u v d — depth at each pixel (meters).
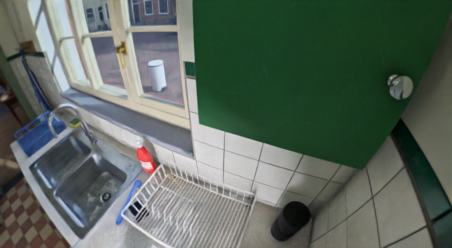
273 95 0.266
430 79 0.210
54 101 1.361
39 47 0.869
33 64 1.152
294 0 0.177
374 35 0.159
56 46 0.968
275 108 0.278
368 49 0.172
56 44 0.959
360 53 0.179
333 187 0.531
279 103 0.270
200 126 0.601
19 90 1.261
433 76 0.202
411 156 0.233
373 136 0.230
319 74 0.219
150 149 0.866
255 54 0.239
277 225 0.556
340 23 0.170
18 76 1.219
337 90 0.220
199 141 0.656
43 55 0.896
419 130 0.227
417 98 0.245
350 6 0.154
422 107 0.227
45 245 0.930
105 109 0.942
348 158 0.273
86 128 0.881
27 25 0.789
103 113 0.908
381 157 0.339
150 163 0.791
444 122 0.168
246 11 0.207
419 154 0.211
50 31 0.878
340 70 0.203
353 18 0.160
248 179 0.679
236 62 0.258
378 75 0.182
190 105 0.561
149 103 0.855
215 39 0.248
